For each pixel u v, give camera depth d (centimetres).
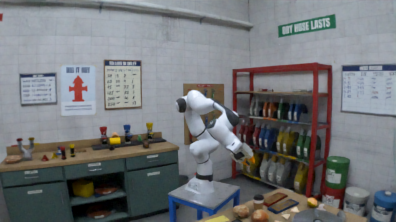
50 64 234.2
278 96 358.1
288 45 333.4
